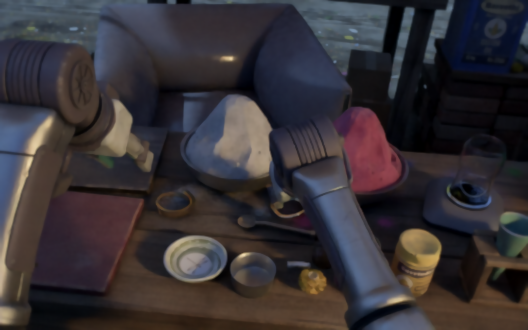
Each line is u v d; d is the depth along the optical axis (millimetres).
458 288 823
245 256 813
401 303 484
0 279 404
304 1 4218
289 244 878
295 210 949
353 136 921
